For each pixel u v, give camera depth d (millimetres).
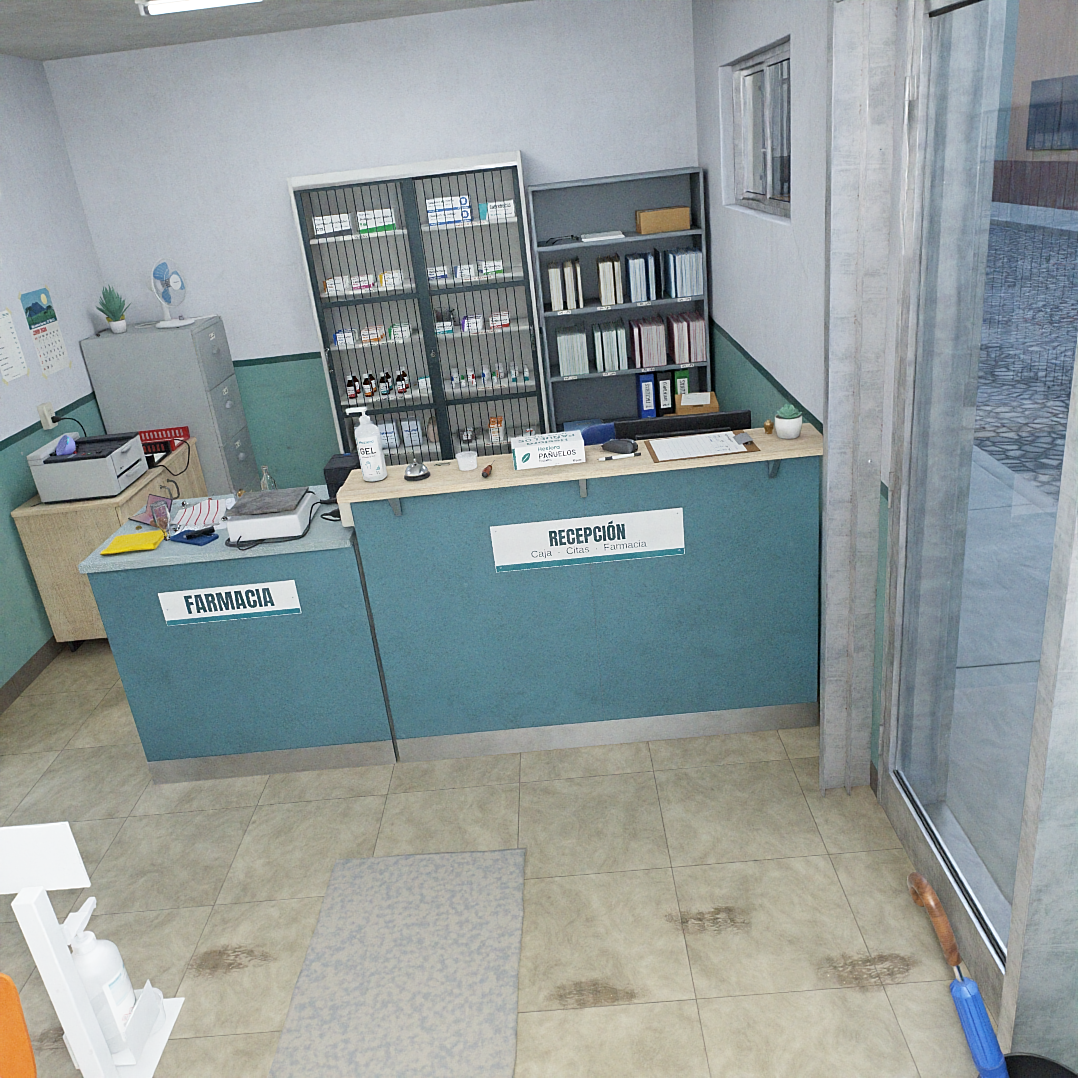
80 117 4970
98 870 2997
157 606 3122
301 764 3362
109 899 2867
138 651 3189
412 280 5150
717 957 2420
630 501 2974
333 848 2972
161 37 4563
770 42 3295
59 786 3455
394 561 3057
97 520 4199
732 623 3142
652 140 5007
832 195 2254
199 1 3524
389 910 2691
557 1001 2347
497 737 3315
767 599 3107
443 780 3238
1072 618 1358
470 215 4841
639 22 4792
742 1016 2251
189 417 5088
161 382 5014
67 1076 2300
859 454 2551
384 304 5314
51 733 3809
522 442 2920
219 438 5137
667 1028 2243
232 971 2551
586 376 5139
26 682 4197
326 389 5533
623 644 3174
